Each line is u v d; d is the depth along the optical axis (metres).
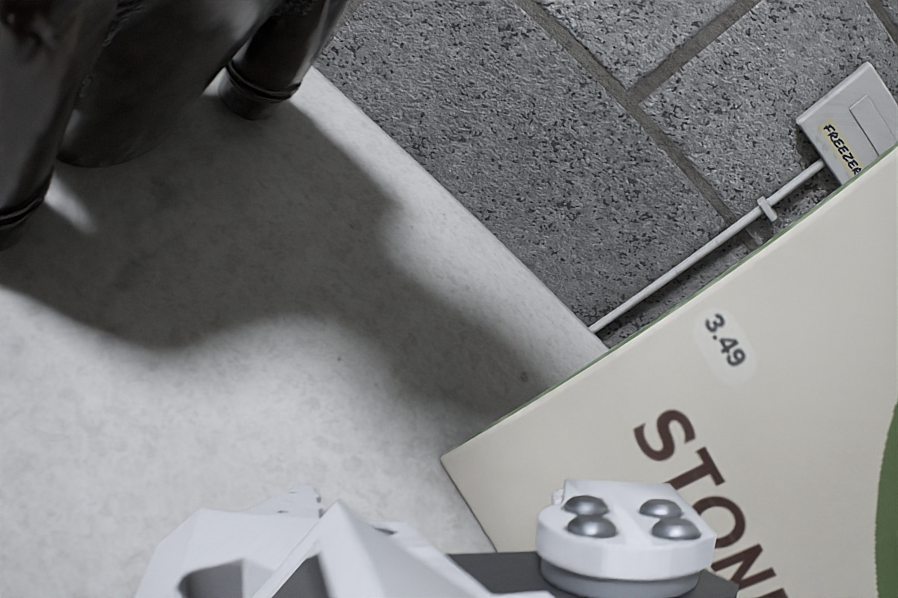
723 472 0.156
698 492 0.161
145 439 0.150
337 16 0.211
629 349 0.168
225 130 0.235
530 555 0.079
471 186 0.562
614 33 0.454
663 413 0.165
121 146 0.180
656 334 0.163
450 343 0.256
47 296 0.149
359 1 0.499
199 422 0.164
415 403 0.225
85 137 0.164
